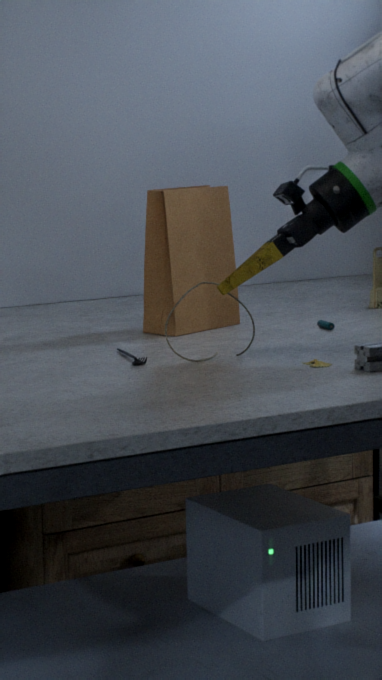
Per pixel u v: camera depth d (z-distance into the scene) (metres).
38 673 2.751
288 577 2.898
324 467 3.902
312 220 2.442
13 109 3.156
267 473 3.808
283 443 2.042
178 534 3.700
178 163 3.371
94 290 3.306
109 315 3.040
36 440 1.892
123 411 2.062
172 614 3.056
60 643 2.904
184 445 1.952
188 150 3.380
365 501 3.988
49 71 3.186
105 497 3.569
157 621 3.016
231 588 2.976
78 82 3.223
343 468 3.935
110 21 3.243
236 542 2.940
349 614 2.986
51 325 2.916
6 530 3.702
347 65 2.411
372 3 3.580
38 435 1.921
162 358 2.496
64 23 3.189
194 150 3.388
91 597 3.175
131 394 2.185
